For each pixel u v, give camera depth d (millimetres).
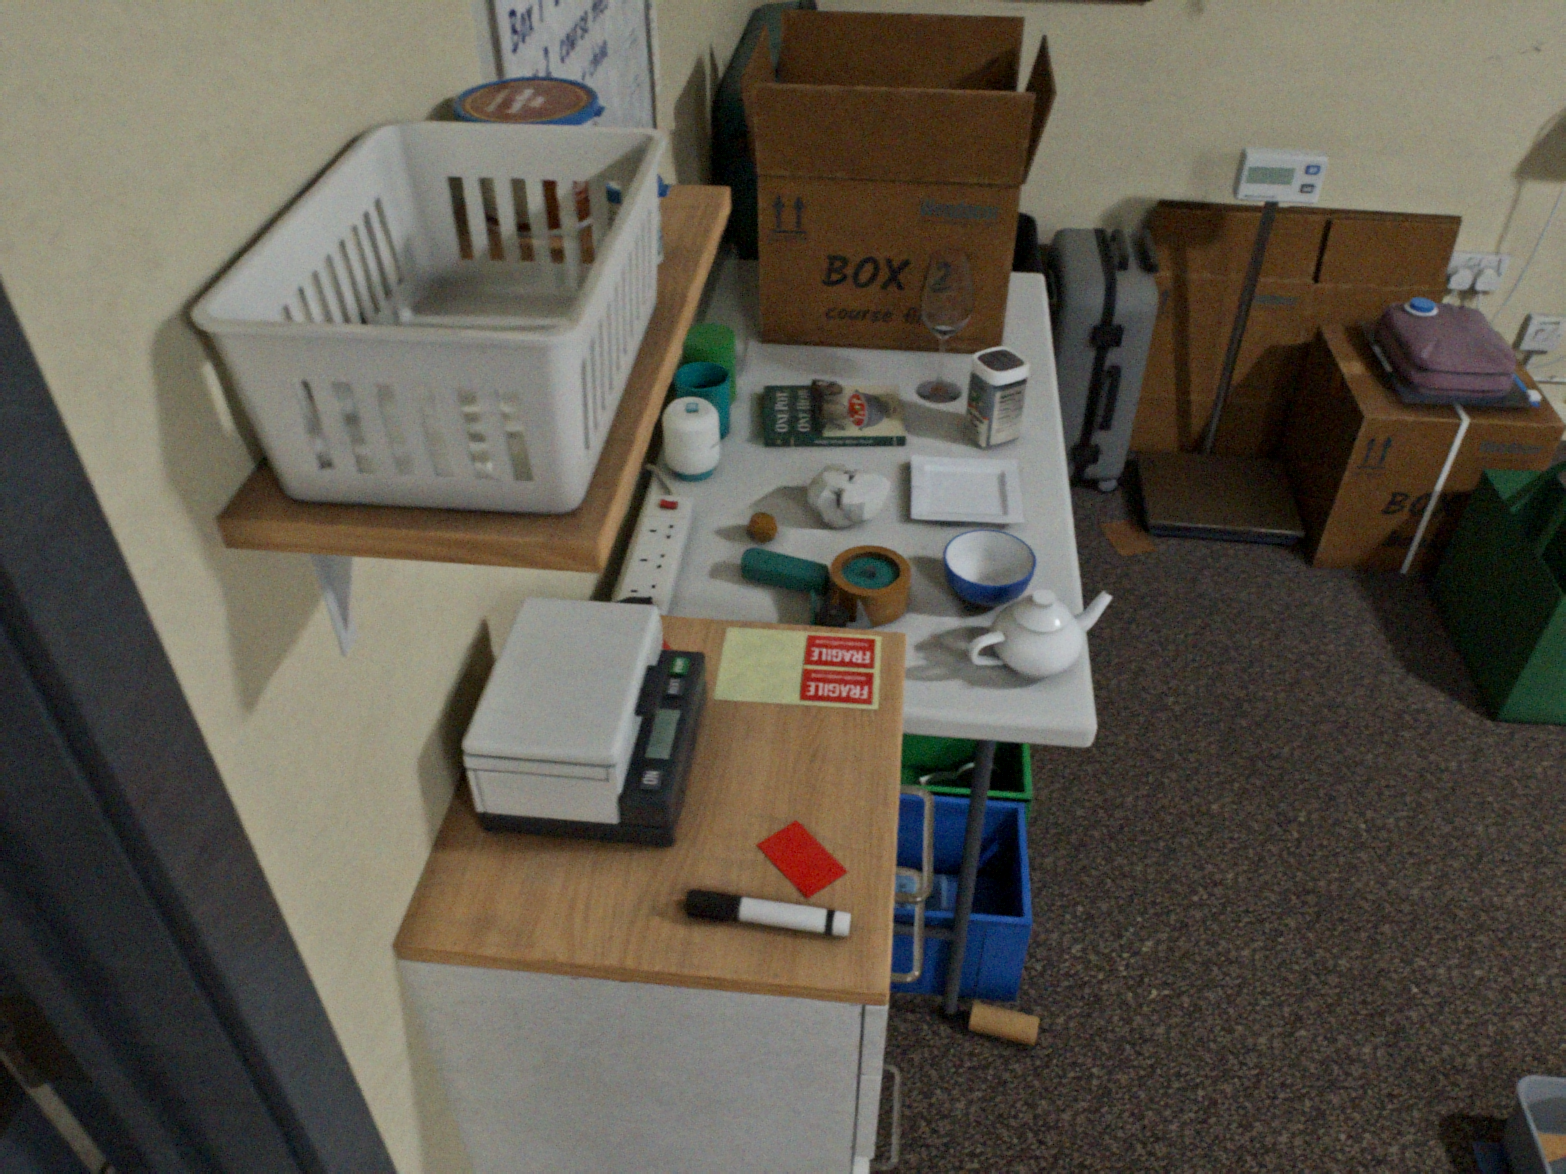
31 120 525
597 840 1059
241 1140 825
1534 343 3007
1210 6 2631
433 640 1033
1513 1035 1900
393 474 675
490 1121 1166
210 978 705
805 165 1852
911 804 2011
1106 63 2727
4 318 497
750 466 1787
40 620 531
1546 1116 1757
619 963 974
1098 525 2901
